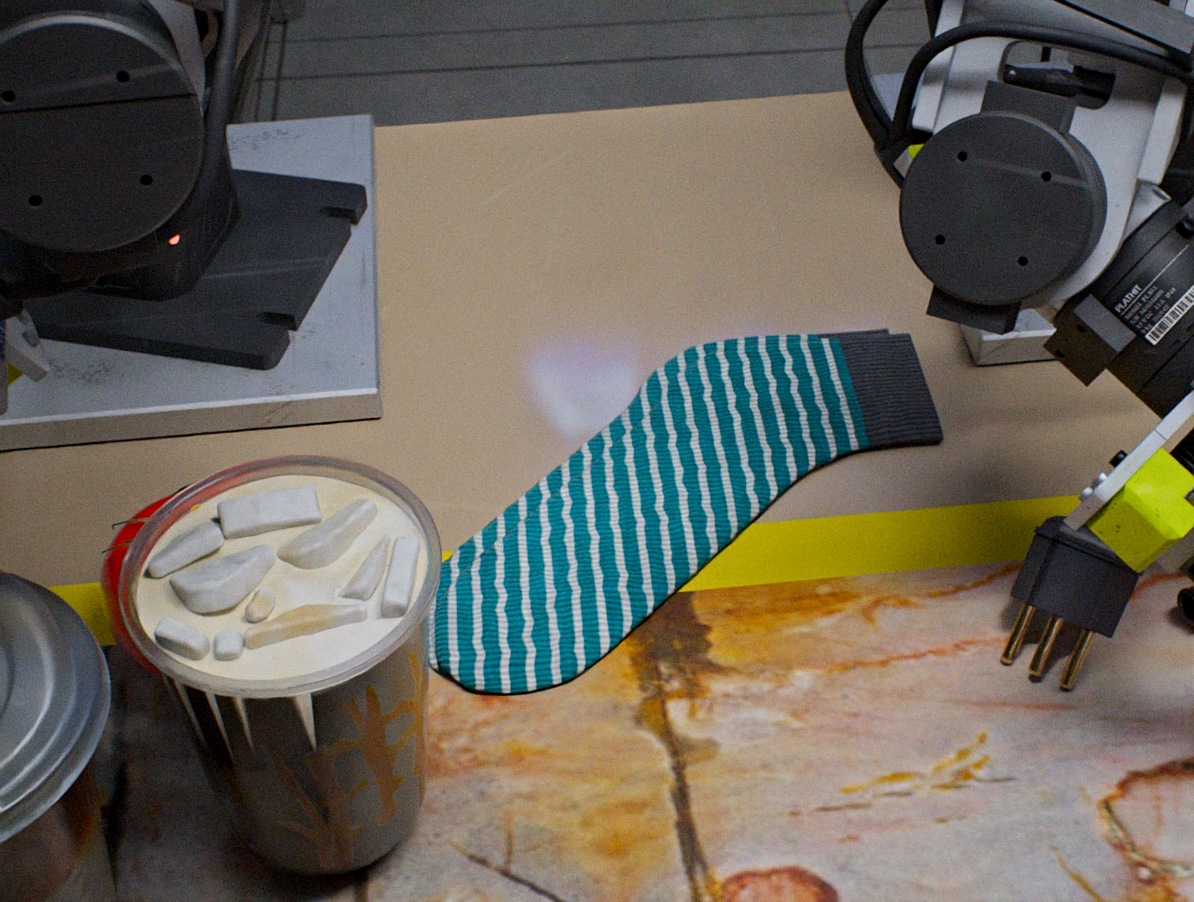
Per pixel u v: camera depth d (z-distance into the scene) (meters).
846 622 0.677
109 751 0.641
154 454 0.757
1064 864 0.597
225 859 0.607
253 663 0.514
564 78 2.388
